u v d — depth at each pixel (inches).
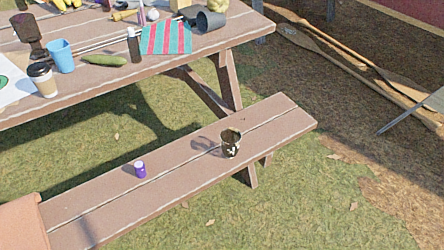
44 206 41.53
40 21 51.68
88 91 40.05
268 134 50.92
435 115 79.20
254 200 61.80
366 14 115.87
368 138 73.49
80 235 38.87
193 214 59.56
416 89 85.02
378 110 80.15
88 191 43.19
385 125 76.50
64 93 39.35
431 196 62.89
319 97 83.27
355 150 70.80
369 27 109.29
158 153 47.94
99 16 53.10
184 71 65.32
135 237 56.30
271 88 85.38
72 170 66.05
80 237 38.69
